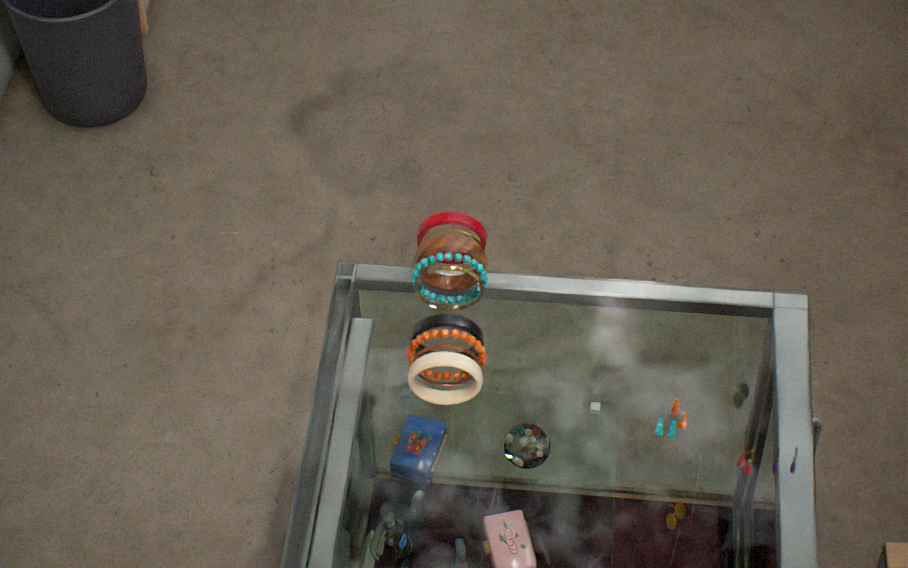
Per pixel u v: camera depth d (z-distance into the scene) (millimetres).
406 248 3255
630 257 3227
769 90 3506
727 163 3377
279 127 3471
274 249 3261
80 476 2940
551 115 3475
